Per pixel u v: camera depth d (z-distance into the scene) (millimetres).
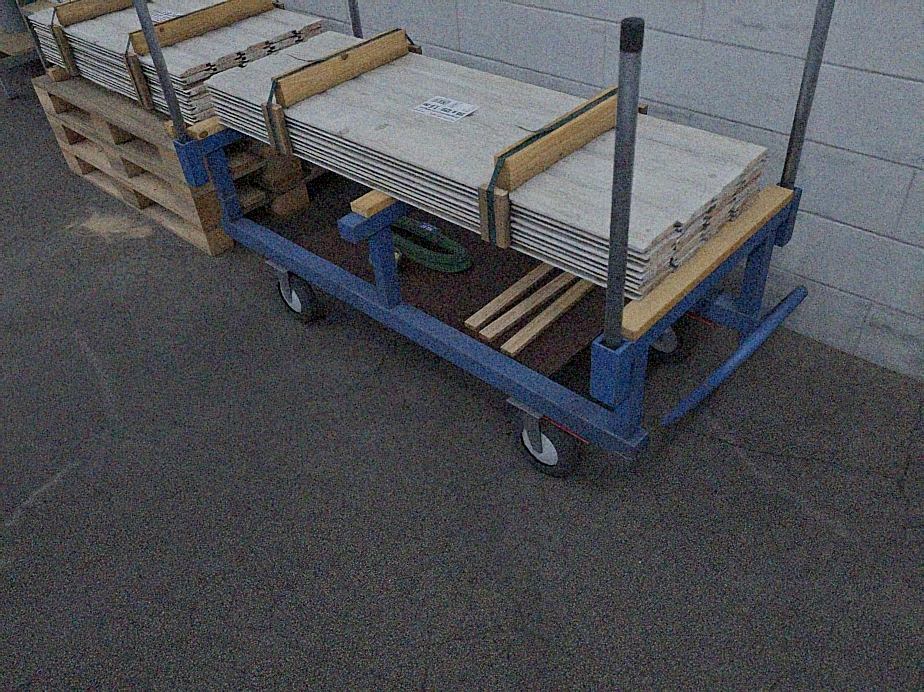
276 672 1641
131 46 2791
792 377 2195
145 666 1675
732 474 1948
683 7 2053
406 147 1819
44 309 2746
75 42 3041
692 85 2152
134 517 1992
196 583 1826
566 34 2354
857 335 2199
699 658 1593
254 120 2173
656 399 2170
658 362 2286
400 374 2334
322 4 3085
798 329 2326
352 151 1938
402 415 2200
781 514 1846
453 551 1838
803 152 2031
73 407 2336
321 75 2098
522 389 1838
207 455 2140
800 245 2177
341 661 1649
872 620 1626
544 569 1781
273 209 3101
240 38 2765
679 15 2072
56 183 3509
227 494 2027
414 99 2049
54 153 3762
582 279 2156
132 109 2969
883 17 1740
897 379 2157
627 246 1312
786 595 1685
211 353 2482
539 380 1839
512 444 2083
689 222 1507
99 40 2895
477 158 1748
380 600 1753
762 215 1712
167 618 1760
